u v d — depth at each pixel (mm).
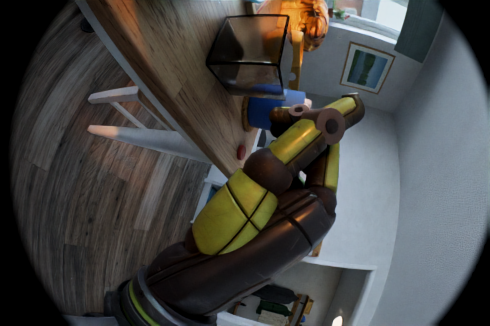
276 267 65
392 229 1527
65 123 399
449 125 833
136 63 94
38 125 265
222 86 206
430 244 843
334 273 2713
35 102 225
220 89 203
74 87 396
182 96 141
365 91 1999
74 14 216
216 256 64
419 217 1147
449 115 821
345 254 1554
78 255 461
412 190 1397
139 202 923
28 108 196
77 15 234
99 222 627
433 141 1100
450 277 420
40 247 243
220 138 235
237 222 64
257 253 62
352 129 2108
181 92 139
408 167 1566
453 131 777
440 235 751
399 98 1793
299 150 70
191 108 159
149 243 1030
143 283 64
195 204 1623
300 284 2751
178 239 1401
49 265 262
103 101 461
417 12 630
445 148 899
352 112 73
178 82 131
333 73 1962
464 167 618
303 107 114
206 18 132
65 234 408
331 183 75
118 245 750
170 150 378
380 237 1531
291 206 69
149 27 81
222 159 256
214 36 157
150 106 411
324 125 71
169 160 1157
